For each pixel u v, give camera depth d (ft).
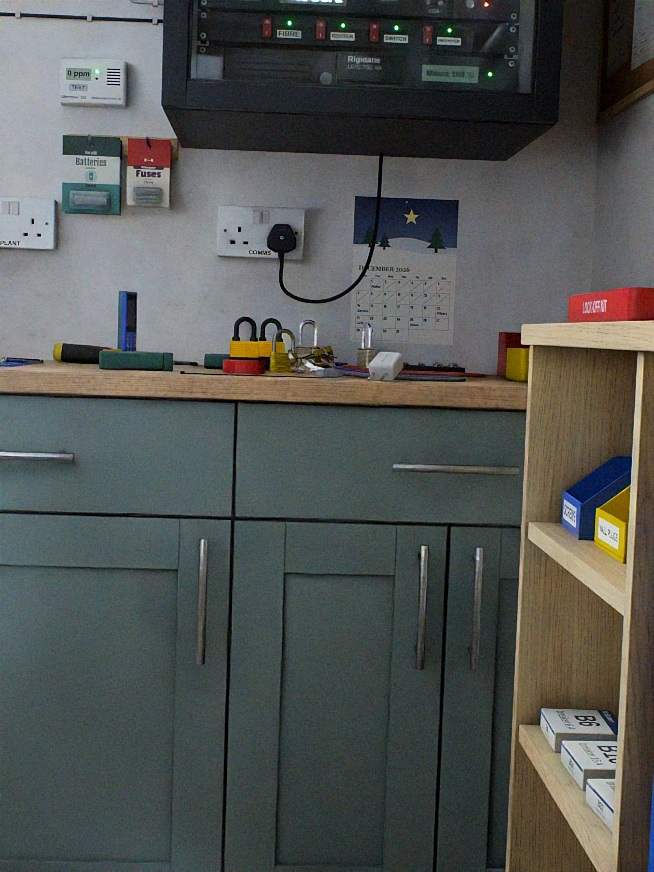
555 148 7.536
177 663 5.950
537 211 7.559
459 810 6.055
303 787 6.044
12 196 7.431
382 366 5.945
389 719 6.010
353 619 5.994
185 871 6.024
